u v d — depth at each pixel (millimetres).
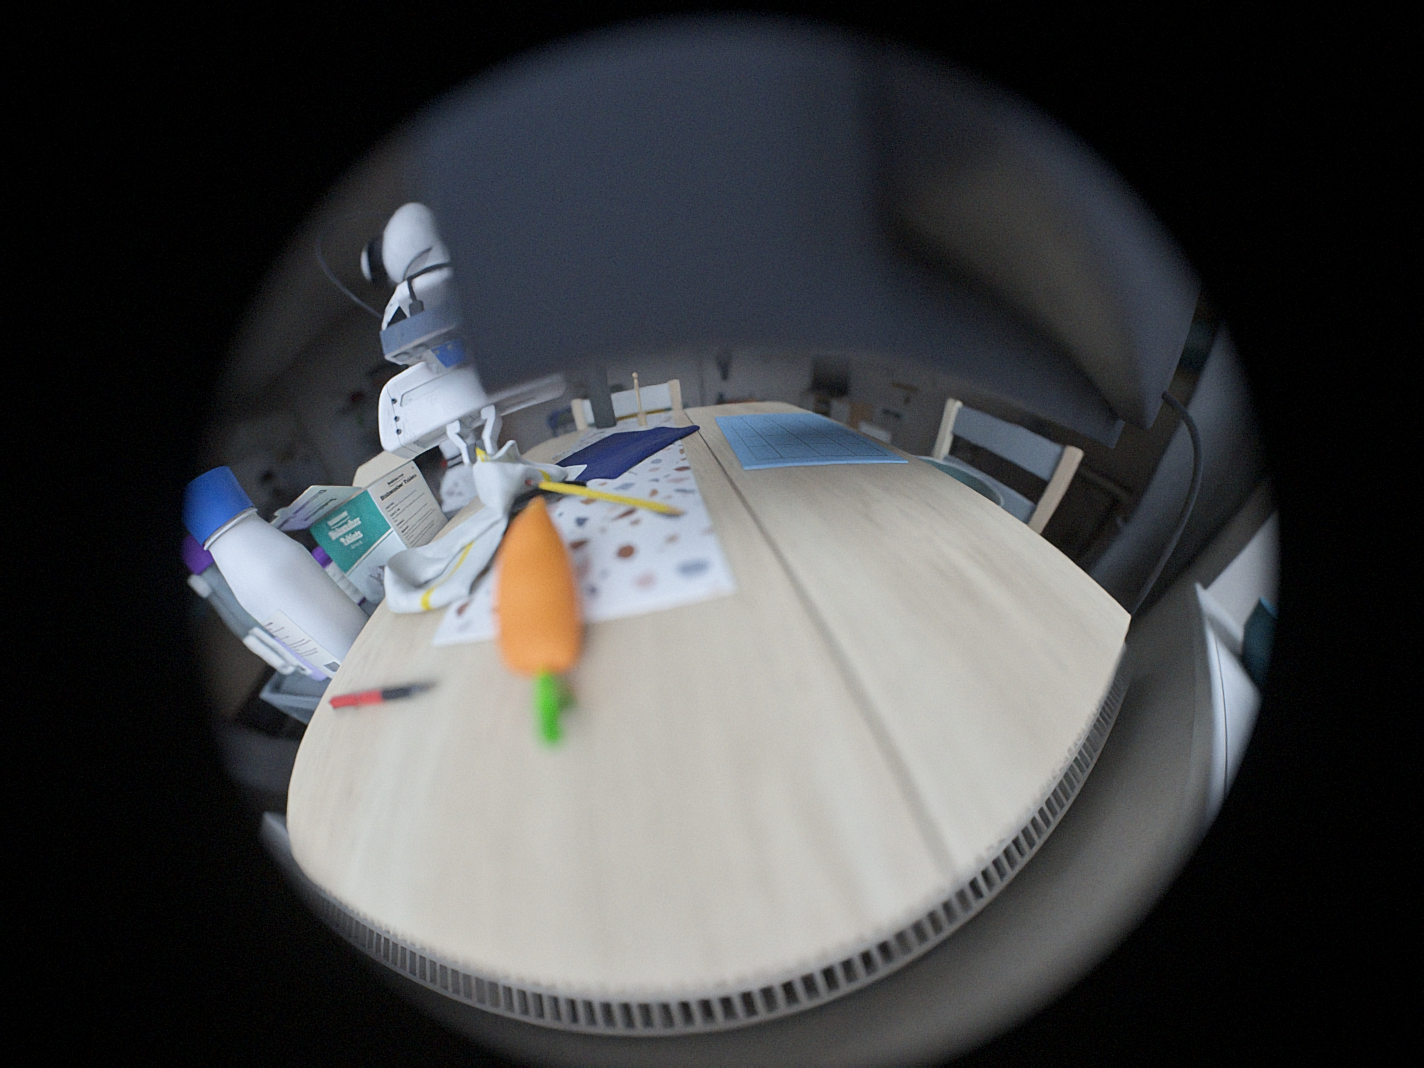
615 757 77
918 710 81
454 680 93
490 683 95
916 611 118
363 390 736
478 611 127
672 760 77
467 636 112
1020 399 56
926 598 124
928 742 71
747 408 575
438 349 109
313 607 68
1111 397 50
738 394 3414
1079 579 114
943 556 149
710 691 98
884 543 162
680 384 3139
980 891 54
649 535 178
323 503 93
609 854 50
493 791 58
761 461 274
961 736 69
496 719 82
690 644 115
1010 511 458
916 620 114
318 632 70
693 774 73
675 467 276
